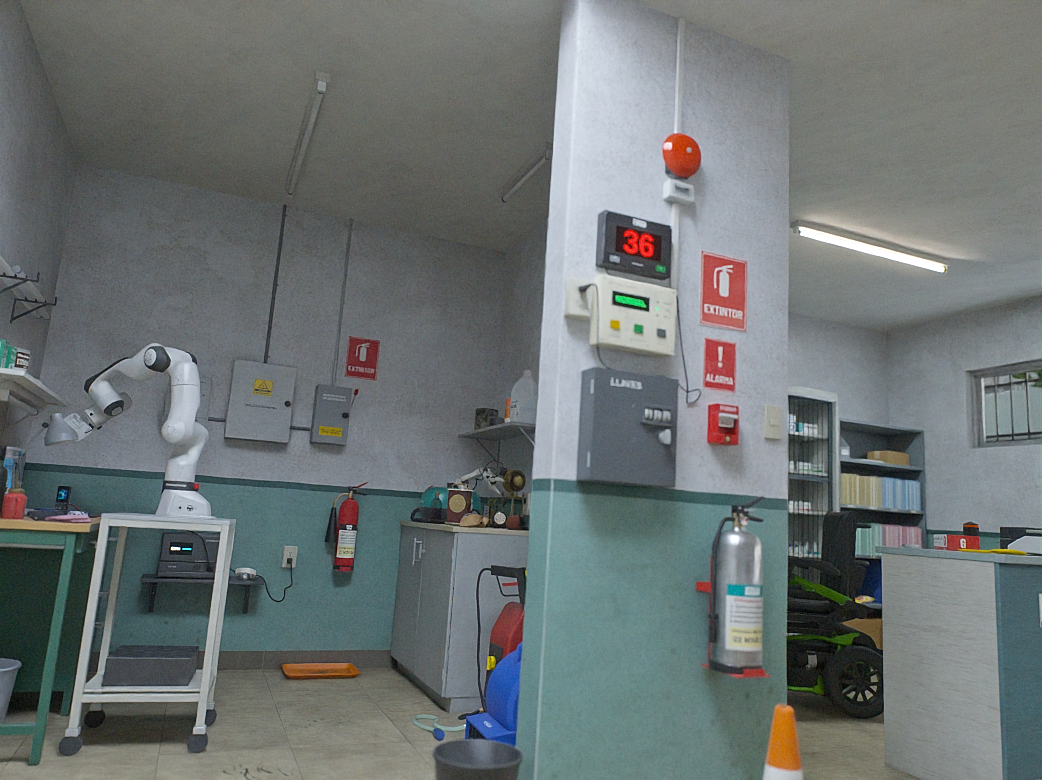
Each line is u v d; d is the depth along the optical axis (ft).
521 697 7.358
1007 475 17.558
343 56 9.910
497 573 11.134
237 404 13.827
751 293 8.646
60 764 8.335
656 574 7.671
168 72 10.549
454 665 11.660
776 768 6.503
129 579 13.091
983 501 18.018
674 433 7.635
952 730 9.485
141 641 13.039
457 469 15.705
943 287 17.246
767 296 8.735
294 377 14.292
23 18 9.446
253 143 12.475
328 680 13.205
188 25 9.470
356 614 14.519
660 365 8.021
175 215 14.162
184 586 13.412
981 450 18.224
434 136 11.855
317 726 10.403
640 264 7.883
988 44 8.853
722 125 8.801
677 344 8.143
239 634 13.662
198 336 14.045
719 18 8.706
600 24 8.293
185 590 13.410
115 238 13.702
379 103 10.998
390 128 11.696
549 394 7.657
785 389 8.658
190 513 9.731
